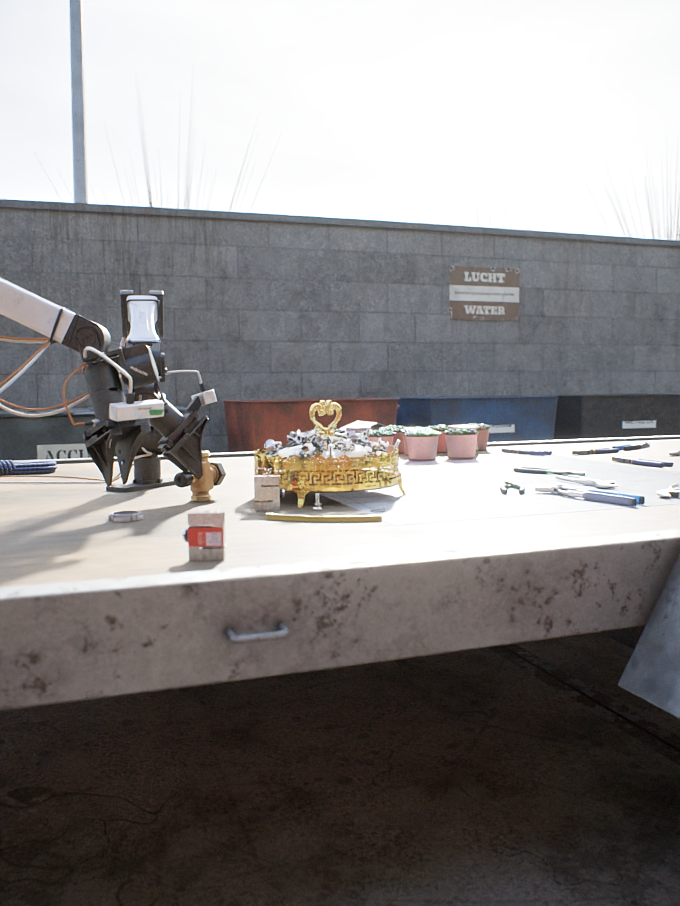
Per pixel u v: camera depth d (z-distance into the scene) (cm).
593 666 206.7
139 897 113.7
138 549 111.1
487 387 601.8
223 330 533.2
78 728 172.1
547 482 181.8
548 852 123.8
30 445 390.5
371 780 148.1
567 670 204.1
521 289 605.3
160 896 113.9
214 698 188.7
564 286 617.6
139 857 123.8
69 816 136.0
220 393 535.7
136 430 134.9
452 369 591.1
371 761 155.7
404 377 578.9
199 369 529.9
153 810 137.9
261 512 143.3
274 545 112.9
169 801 141.0
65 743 164.7
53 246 494.3
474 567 98.7
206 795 143.1
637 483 177.7
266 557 104.9
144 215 510.9
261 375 544.0
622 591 106.5
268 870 120.2
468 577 98.6
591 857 122.1
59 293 497.6
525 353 610.5
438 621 97.6
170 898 113.5
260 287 539.3
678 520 128.9
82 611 83.6
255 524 130.6
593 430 505.8
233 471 215.6
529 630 102.1
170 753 160.0
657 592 108.5
